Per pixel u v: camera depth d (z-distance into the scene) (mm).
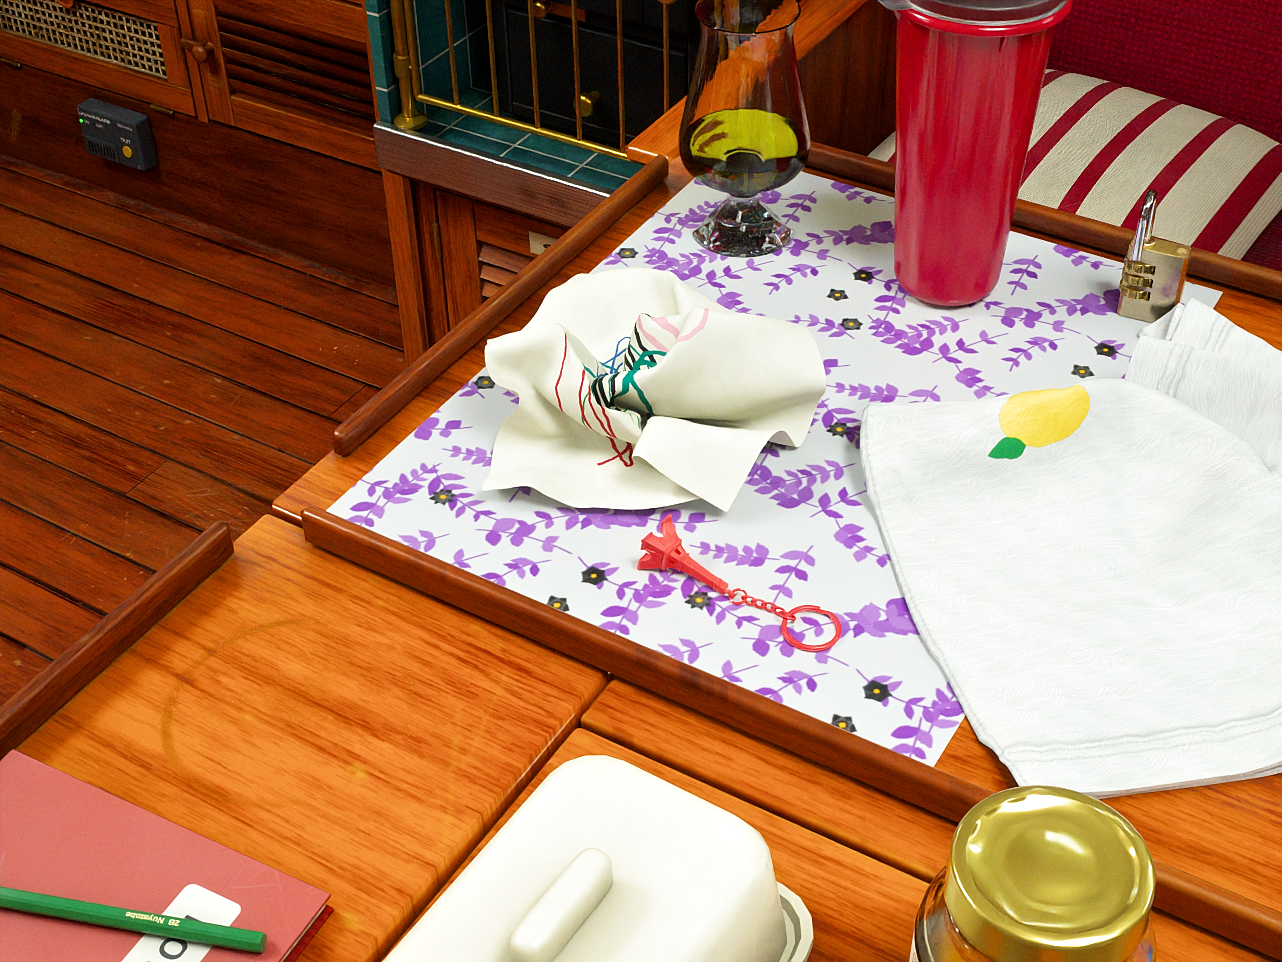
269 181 2260
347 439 810
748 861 563
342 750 681
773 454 813
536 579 752
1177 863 630
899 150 857
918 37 803
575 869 543
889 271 927
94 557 1869
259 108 2188
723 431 779
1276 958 593
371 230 2208
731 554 762
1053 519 759
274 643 726
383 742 683
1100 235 934
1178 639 708
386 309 2213
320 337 2170
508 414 840
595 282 887
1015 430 766
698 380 791
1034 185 1367
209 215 2368
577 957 536
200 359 2140
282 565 762
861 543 765
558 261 926
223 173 2301
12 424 2050
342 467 813
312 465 1979
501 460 812
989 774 664
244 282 2268
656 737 682
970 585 737
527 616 712
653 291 882
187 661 719
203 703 701
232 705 700
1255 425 789
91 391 2095
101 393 2092
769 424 824
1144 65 1582
